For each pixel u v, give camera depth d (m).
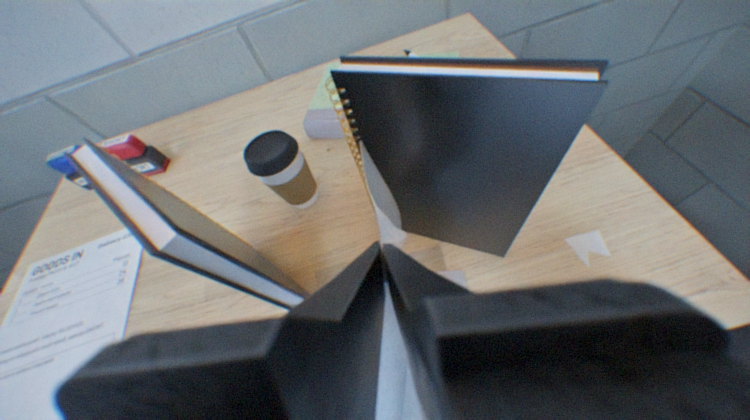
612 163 0.323
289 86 0.559
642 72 0.830
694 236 0.266
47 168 0.640
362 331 0.067
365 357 0.067
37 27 0.437
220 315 0.329
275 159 0.292
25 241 0.816
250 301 0.330
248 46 0.528
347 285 0.069
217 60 0.536
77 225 0.473
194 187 0.460
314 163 0.428
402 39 0.560
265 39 0.525
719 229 0.968
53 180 0.670
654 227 0.277
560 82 0.121
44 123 0.558
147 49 0.495
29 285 0.420
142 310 0.356
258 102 0.553
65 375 0.329
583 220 0.296
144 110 0.582
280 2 0.483
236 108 0.559
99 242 0.437
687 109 0.950
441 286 0.060
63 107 0.541
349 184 0.391
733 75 0.812
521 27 0.624
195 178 0.471
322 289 0.069
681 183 1.043
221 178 0.457
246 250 0.258
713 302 0.237
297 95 0.536
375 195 0.135
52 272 0.424
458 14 0.569
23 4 0.413
